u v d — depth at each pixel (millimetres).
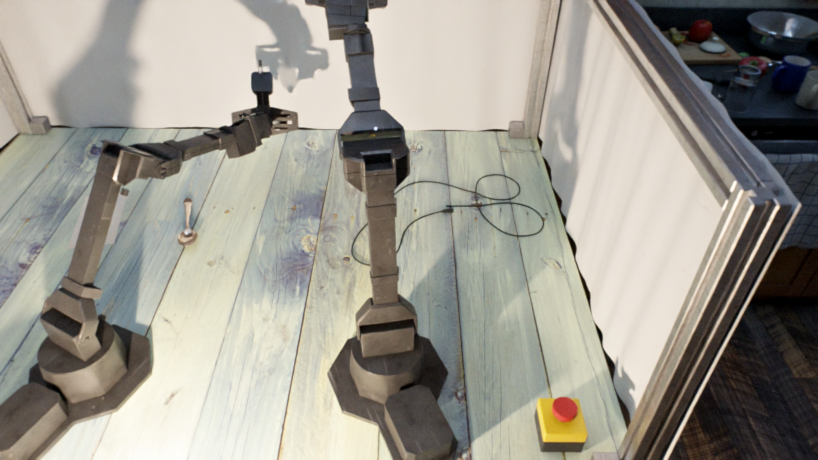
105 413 1020
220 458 966
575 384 1082
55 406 978
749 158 643
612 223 1125
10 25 1572
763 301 2466
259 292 1251
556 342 1156
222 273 1293
